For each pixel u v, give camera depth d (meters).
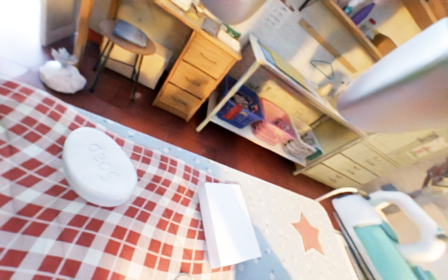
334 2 1.268
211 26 1.182
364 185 2.539
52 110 0.220
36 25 1.421
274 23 1.554
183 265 0.197
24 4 1.485
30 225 0.153
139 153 0.250
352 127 1.617
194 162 0.297
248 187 0.333
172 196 0.239
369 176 2.323
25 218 0.154
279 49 1.707
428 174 0.296
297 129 2.312
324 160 2.106
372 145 1.903
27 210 0.157
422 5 1.281
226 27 1.376
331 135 2.151
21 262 0.138
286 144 2.092
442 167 0.263
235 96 1.719
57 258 0.150
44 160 0.186
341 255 0.363
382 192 0.439
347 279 0.330
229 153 1.785
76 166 0.175
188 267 0.199
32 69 1.180
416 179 2.140
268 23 1.555
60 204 0.172
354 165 2.156
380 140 1.845
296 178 2.216
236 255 0.213
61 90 1.162
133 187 0.184
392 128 0.054
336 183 2.449
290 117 2.108
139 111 1.469
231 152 1.813
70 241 0.160
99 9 1.490
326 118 2.298
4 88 0.205
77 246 0.161
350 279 0.334
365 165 2.155
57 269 0.146
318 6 1.469
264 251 0.267
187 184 0.263
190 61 1.313
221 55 1.282
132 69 1.588
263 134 1.809
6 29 1.252
